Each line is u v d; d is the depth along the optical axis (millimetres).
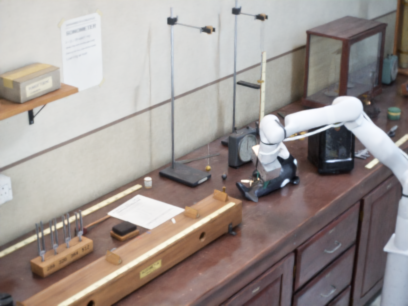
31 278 2701
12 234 2953
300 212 3171
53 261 2724
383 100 4429
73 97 3029
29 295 2603
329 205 3246
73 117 3058
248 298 2903
